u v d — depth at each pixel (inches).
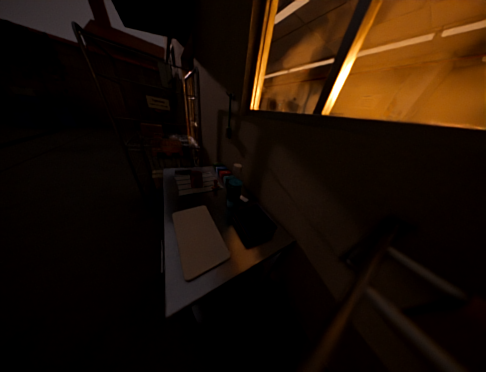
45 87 159.65
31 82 153.25
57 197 61.80
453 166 8.79
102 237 48.68
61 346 27.11
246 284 35.39
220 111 43.26
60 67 156.87
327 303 19.31
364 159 12.81
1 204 53.51
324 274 18.93
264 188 28.53
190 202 26.85
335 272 17.41
